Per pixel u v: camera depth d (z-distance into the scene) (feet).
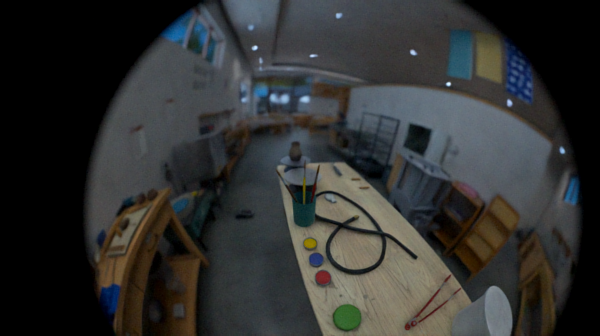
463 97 3.033
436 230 5.121
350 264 1.342
